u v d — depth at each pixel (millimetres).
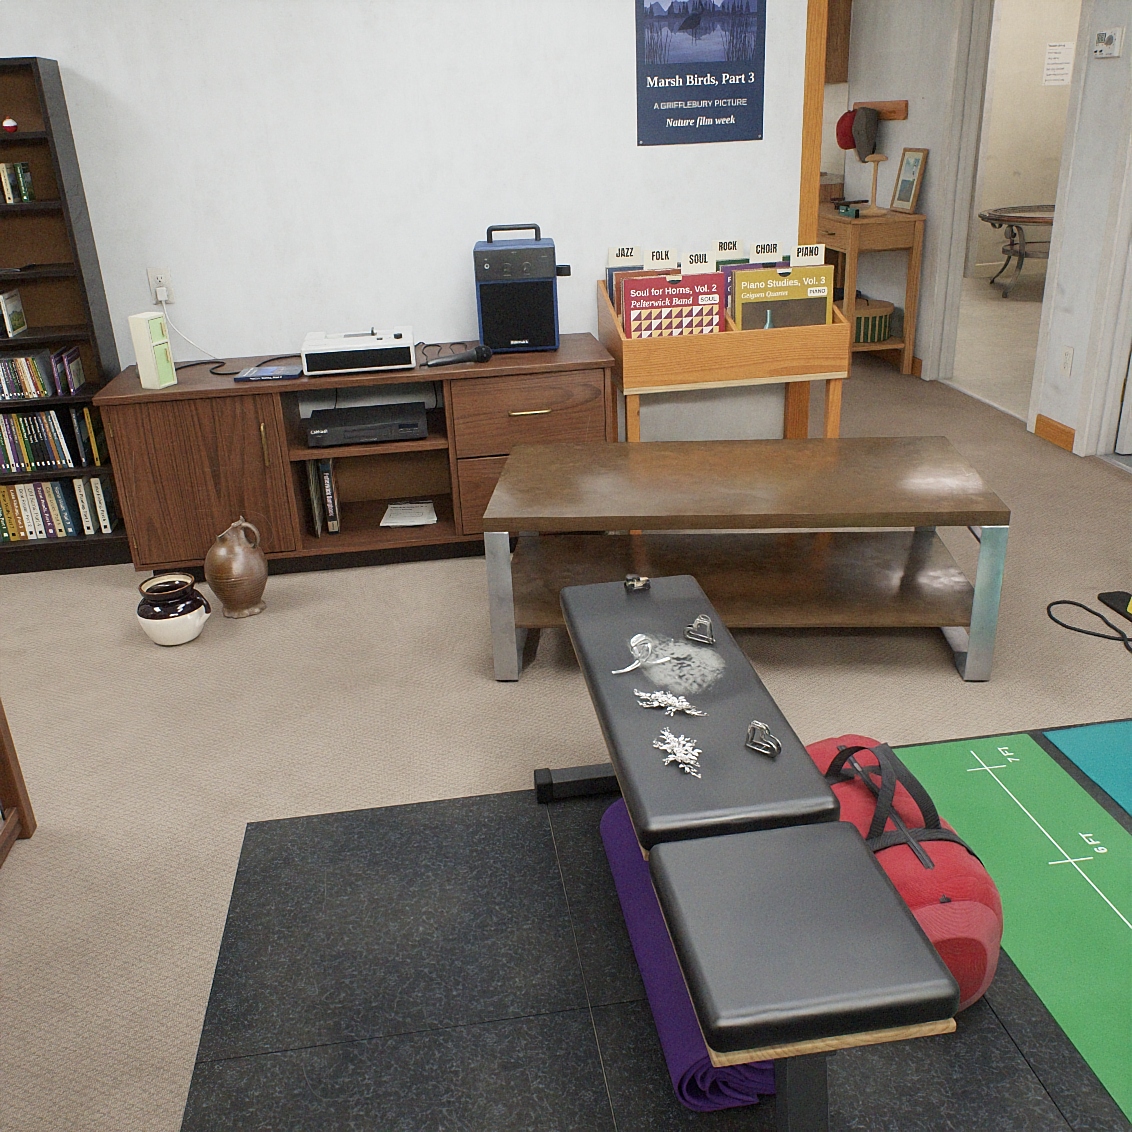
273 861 2058
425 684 2688
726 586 2763
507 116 3370
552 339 3325
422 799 2233
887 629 2852
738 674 1763
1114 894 1863
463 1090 1554
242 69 3218
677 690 1723
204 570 3073
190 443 3154
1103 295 3890
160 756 2433
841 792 1762
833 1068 1560
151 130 3247
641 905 1751
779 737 1582
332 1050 1631
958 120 4867
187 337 3490
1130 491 3739
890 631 2841
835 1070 1556
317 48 3225
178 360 3514
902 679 2604
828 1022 1114
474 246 3266
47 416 3346
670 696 1699
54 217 3279
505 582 2568
